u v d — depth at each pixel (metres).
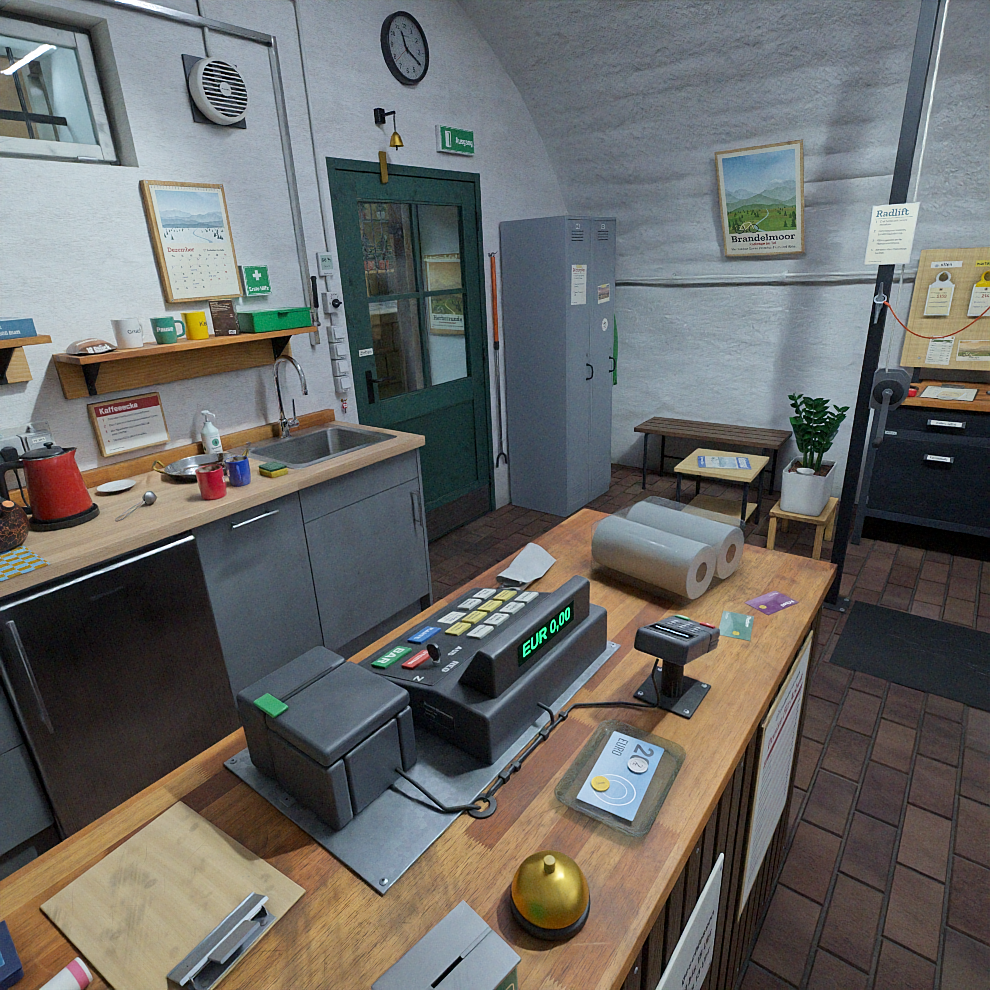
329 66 2.659
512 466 4.196
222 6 2.279
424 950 0.530
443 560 3.559
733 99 3.175
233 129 2.390
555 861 0.648
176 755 1.990
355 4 2.702
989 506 3.050
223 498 2.015
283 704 0.780
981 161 2.893
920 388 3.306
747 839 1.096
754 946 1.513
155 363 2.293
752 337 4.060
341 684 0.822
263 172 2.515
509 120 3.621
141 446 2.306
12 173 1.895
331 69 2.669
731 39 2.911
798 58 2.889
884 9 2.586
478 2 3.125
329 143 2.726
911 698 2.298
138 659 1.836
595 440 4.161
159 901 0.678
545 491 4.087
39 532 1.818
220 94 2.274
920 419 3.116
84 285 2.097
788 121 3.151
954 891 1.614
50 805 1.780
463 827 0.752
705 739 0.867
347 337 2.993
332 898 0.675
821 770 2.013
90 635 1.718
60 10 1.931
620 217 4.074
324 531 2.349
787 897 1.620
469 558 3.559
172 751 1.977
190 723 2.009
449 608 1.150
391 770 0.804
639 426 4.354
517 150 3.726
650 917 0.645
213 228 2.367
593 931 0.629
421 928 0.640
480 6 3.146
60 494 1.819
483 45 3.348
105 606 1.735
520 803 0.781
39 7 1.902
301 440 2.714
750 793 1.060
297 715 0.769
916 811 1.843
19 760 1.671
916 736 2.128
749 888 1.205
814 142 3.175
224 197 2.381
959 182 3.002
